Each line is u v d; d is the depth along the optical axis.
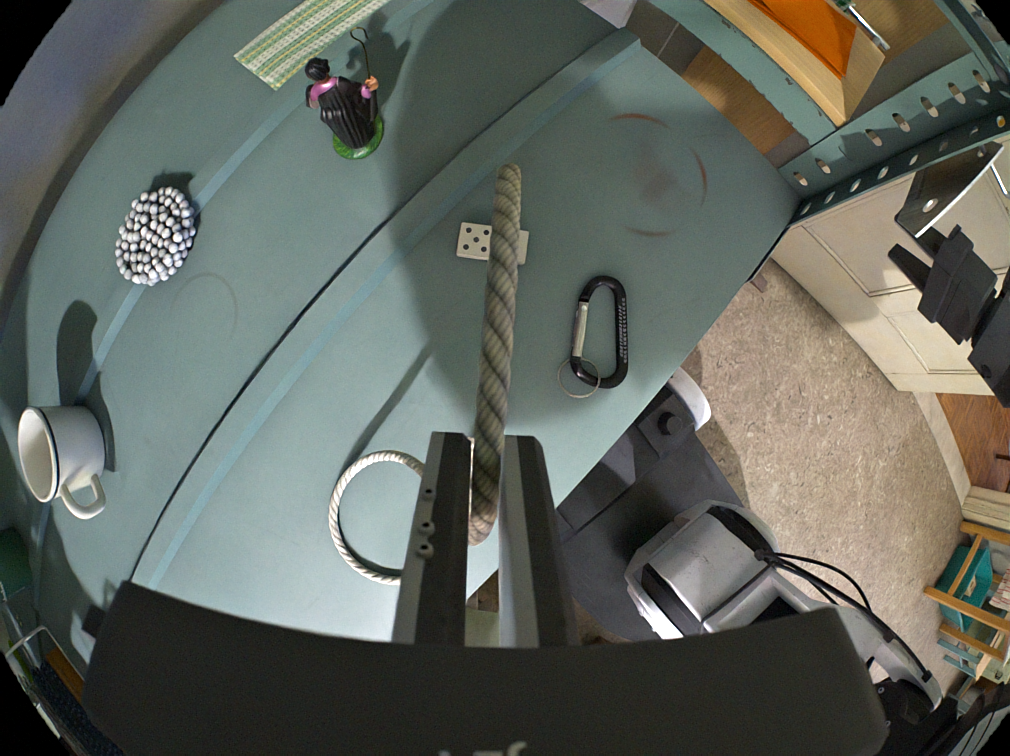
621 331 0.316
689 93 0.326
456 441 0.097
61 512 0.271
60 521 0.270
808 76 0.234
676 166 0.325
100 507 0.247
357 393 0.304
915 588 1.298
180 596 0.289
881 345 1.114
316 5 0.289
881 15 0.412
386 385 0.306
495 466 0.094
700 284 0.327
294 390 0.300
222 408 0.294
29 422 0.209
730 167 0.330
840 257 0.955
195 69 0.281
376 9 0.295
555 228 0.316
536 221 0.315
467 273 0.311
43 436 0.234
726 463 1.177
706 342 1.165
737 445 1.180
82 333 0.275
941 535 1.308
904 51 0.455
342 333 0.303
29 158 0.222
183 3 0.301
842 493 1.226
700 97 0.327
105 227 0.276
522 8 0.311
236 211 0.292
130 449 0.284
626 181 0.321
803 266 1.098
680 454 0.985
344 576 0.305
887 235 0.760
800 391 1.200
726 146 0.329
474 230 0.302
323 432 0.302
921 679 0.237
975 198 0.462
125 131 0.273
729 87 0.887
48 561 0.264
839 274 1.007
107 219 0.276
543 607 0.057
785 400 1.194
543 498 0.081
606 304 0.320
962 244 0.242
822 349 1.207
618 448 0.948
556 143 0.315
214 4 0.355
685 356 0.327
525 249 0.306
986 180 0.401
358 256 0.293
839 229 0.873
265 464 0.298
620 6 0.795
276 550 0.299
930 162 0.168
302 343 0.290
